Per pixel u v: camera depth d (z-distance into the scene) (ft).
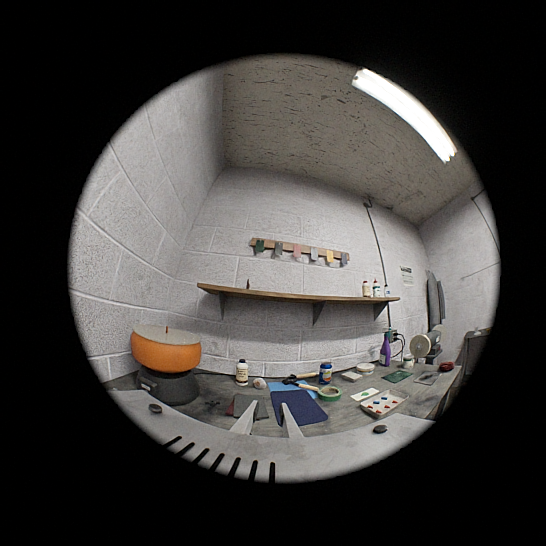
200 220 2.802
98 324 0.468
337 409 0.975
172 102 0.539
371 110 1.491
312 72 0.876
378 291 2.645
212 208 2.975
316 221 3.447
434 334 2.102
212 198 3.079
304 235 3.208
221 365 1.946
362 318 2.799
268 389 1.546
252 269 2.682
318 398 1.286
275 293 1.957
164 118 0.648
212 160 2.668
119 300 0.854
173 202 1.787
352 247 3.426
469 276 2.250
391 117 1.430
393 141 2.096
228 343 2.133
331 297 2.109
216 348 2.042
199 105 1.047
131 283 1.090
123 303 0.924
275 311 2.504
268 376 2.043
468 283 2.271
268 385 1.677
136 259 1.172
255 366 2.075
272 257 2.861
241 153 3.259
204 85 0.716
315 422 0.785
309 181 4.064
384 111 1.359
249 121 2.260
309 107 1.850
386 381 1.339
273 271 2.756
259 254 2.817
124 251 0.933
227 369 1.944
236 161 3.529
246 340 2.214
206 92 0.909
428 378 0.855
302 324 2.514
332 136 2.582
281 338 2.349
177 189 1.777
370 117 1.698
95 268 0.505
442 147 1.201
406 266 3.805
